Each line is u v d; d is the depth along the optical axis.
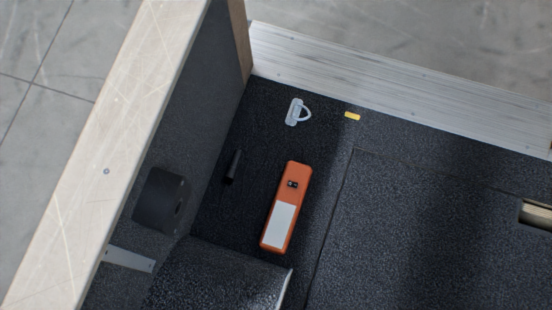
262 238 1.043
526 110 1.130
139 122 0.663
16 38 1.977
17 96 1.909
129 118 0.665
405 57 1.896
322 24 1.946
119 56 0.690
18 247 1.752
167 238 0.936
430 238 1.061
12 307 0.604
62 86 1.914
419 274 1.042
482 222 1.066
